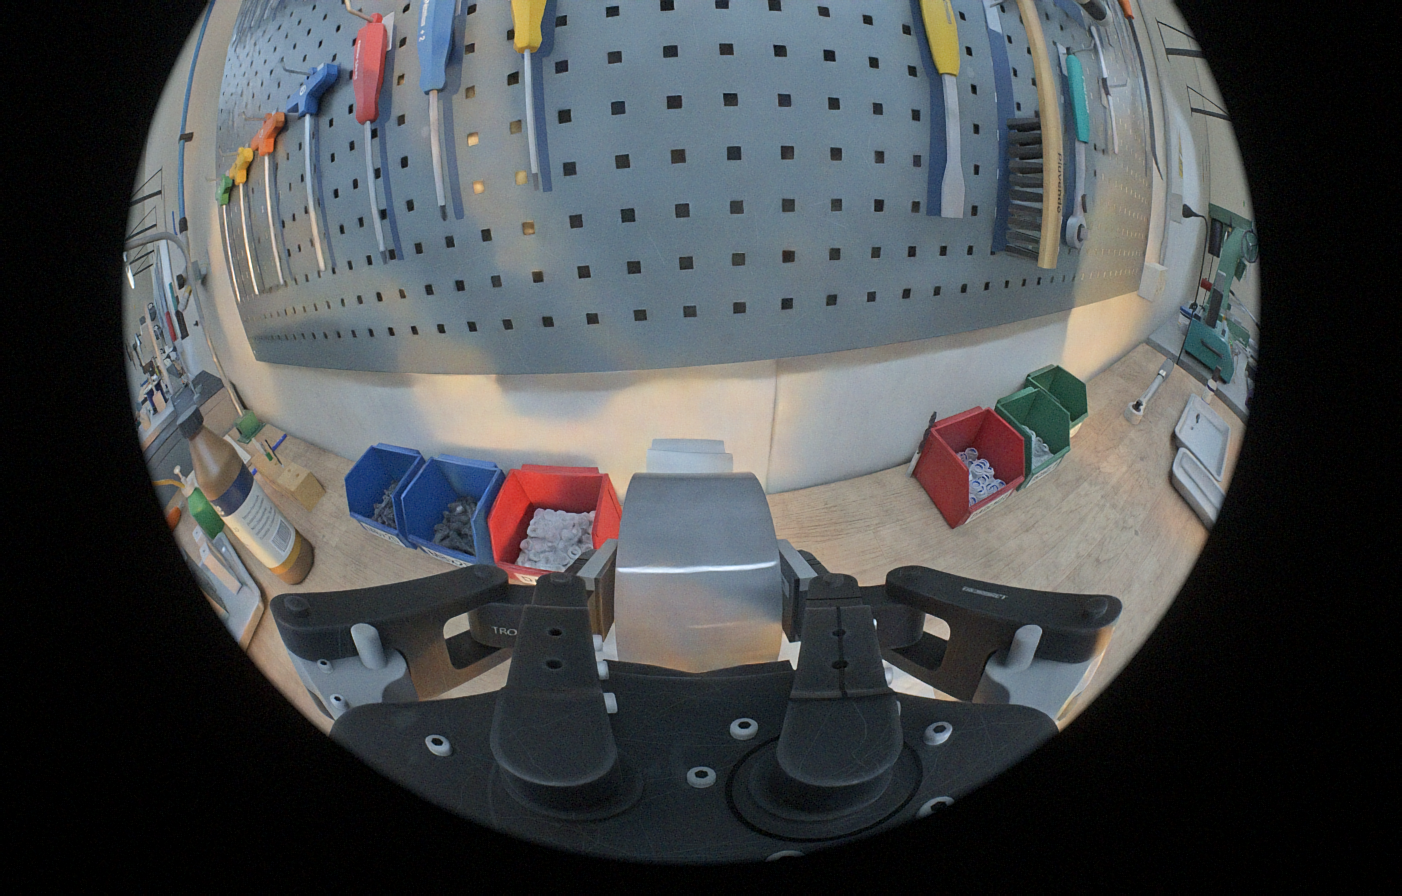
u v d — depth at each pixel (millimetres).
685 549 79
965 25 160
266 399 311
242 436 229
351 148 190
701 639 61
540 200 213
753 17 172
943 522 234
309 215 193
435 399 292
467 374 263
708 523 88
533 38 153
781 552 81
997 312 262
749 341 259
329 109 159
